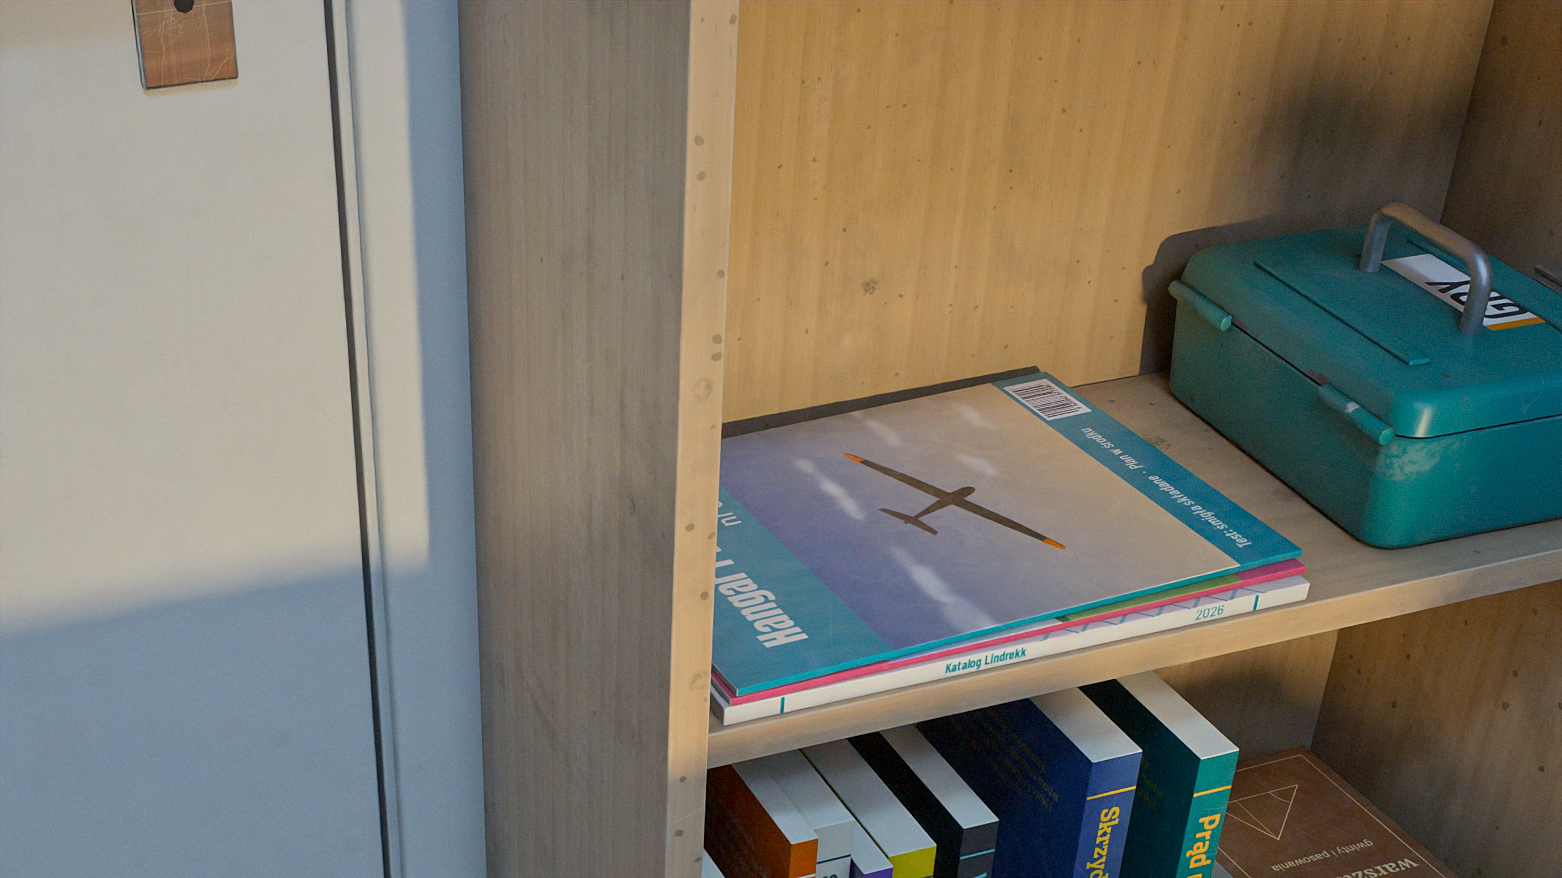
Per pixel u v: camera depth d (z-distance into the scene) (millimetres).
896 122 1049
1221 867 1265
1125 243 1135
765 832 1030
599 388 878
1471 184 1168
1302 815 1302
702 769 905
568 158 854
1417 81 1138
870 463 1072
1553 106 1103
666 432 818
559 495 957
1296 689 1373
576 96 831
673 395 803
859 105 1037
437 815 1197
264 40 940
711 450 816
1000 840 1157
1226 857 1271
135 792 1140
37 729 1098
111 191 955
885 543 1008
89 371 999
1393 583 1005
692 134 740
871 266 1091
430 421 1056
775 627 951
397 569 1101
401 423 1053
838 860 1037
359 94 957
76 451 1020
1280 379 1061
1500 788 1248
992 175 1084
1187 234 1145
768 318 1088
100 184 952
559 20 831
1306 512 1060
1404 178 1172
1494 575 1023
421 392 1045
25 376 990
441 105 967
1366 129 1145
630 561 887
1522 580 1031
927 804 1100
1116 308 1157
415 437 1059
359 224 1001
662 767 905
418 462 1067
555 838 1082
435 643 1131
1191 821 1074
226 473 1052
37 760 1109
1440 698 1280
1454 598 1023
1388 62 1126
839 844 1031
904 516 1029
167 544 1064
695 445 812
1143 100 1089
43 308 975
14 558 1040
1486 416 991
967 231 1098
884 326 1114
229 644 1108
